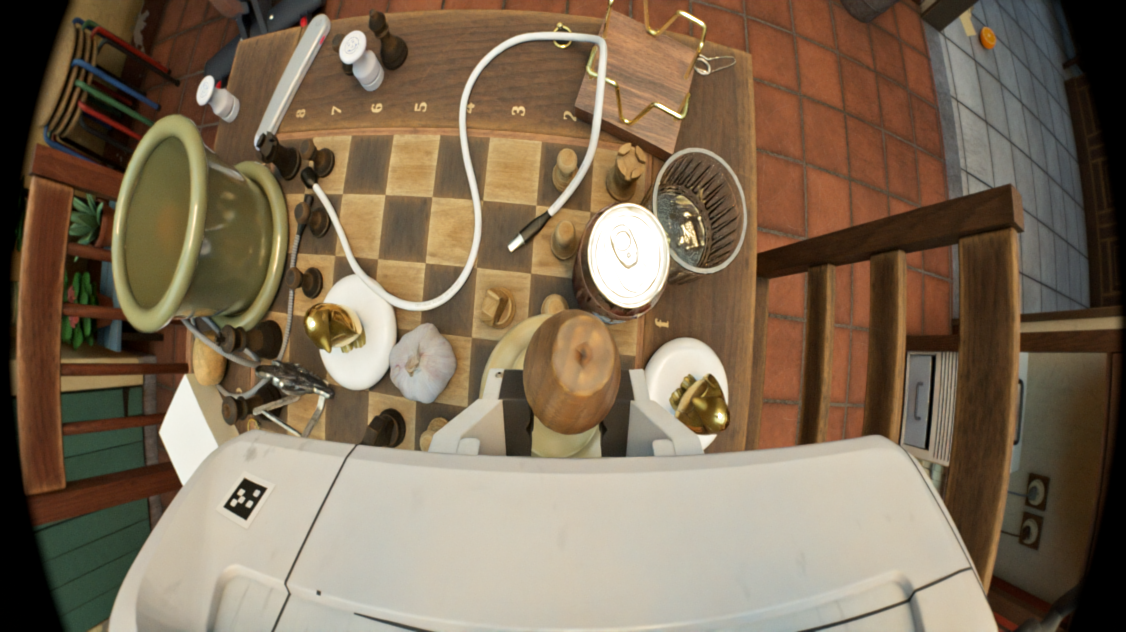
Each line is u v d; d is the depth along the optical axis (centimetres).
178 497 6.8
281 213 37.3
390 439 37.2
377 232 39.2
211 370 34.7
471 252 38.9
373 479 8.6
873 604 6.0
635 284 27.9
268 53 39.2
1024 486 75.1
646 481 8.9
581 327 8.5
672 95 38.2
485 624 6.3
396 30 39.8
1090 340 40.7
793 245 57.5
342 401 38.7
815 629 6.0
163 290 29.3
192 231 24.0
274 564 6.5
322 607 6.3
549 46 40.2
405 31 39.8
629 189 38.5
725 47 40.9
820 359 51.5
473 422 11.7
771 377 115.7
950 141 121.3
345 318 32.5
